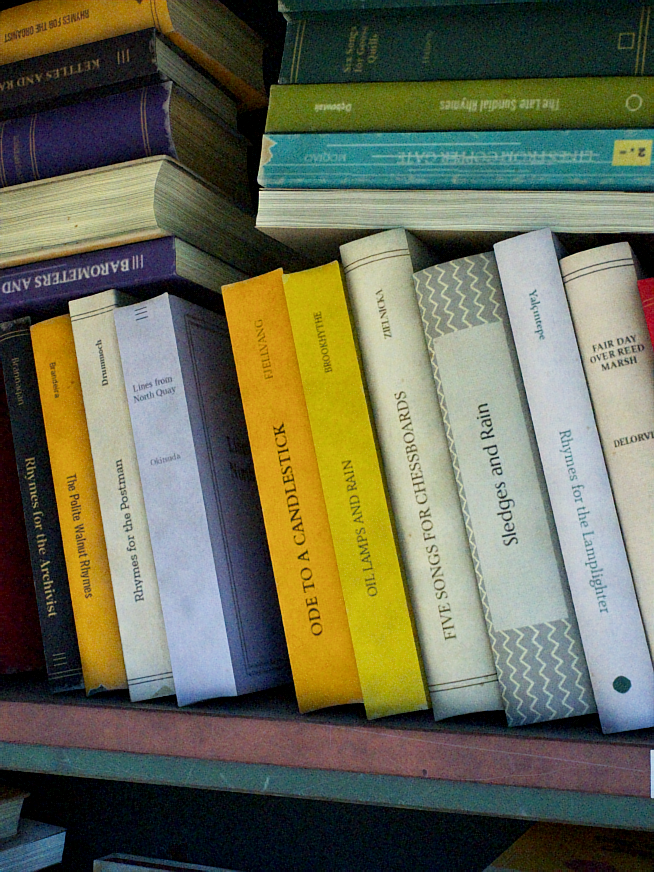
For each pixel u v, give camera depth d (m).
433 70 0.605
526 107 0.584
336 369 0.590
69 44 0.677
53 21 0.679
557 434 0.550
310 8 0.622
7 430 0.710
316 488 0.589
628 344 0.544
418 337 0.583
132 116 0.658
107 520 0.629
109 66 0.655
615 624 0.533
